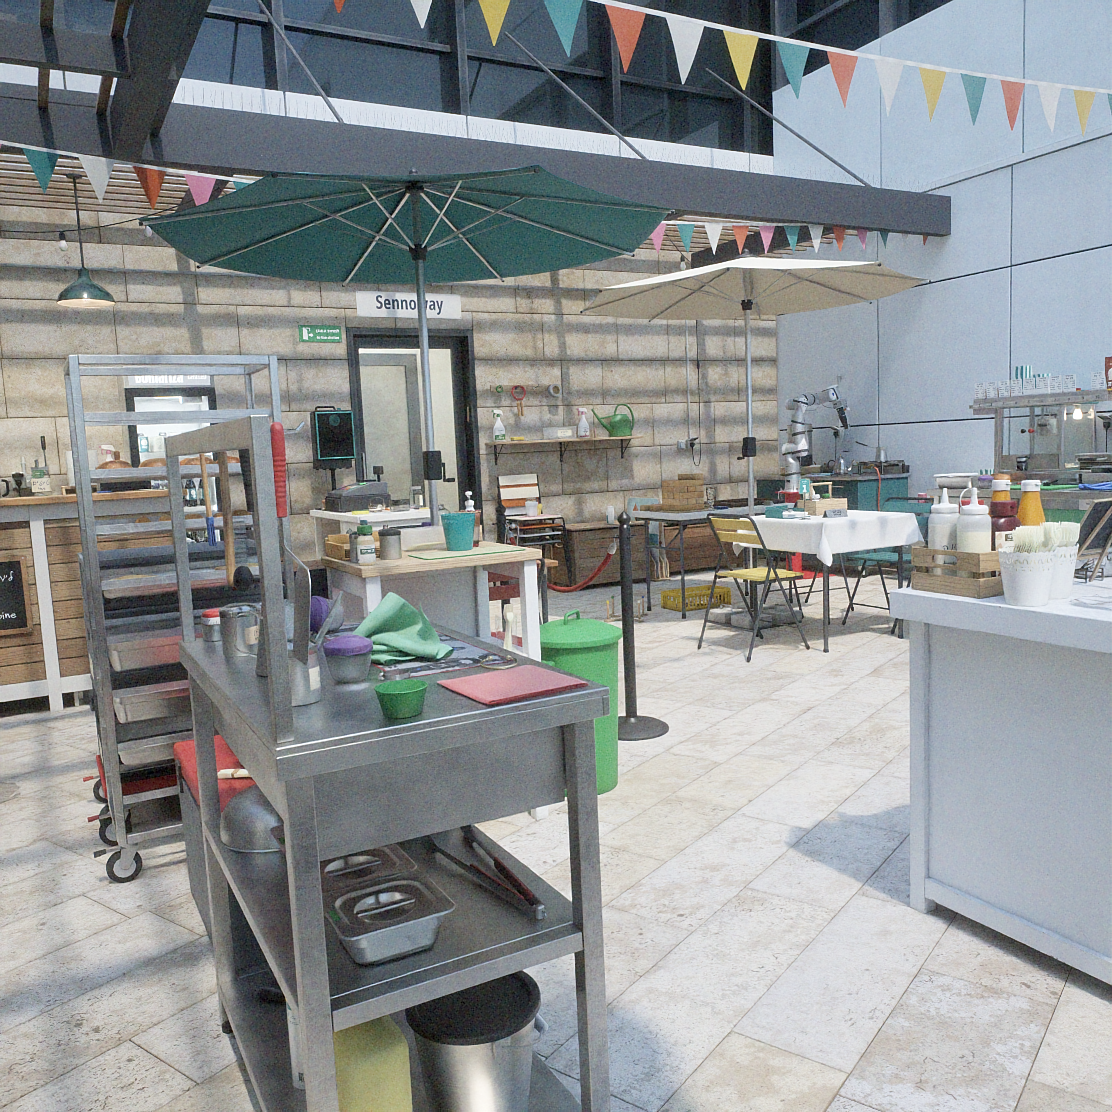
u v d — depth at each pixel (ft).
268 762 4.156
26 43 12.603
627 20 10.725
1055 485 16.323
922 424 27.088
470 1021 5.071
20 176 19.121
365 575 9.268
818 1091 5.930
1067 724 6.805
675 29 11.020
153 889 9.201
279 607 4.019
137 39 12.365
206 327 23.437
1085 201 22.422
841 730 13.160
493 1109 5.033
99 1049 6.701
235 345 23.791
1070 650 6.732
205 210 12.194
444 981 4.514
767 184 22.624
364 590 9.393
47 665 16.062
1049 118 14.027
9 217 21.303
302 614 4.385
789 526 18.229
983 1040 6.350
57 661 16.129
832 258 29.436
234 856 5.997
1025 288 23.953
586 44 28.521
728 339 30.997
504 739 4.692
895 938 7.681
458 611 11.277
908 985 7.033
